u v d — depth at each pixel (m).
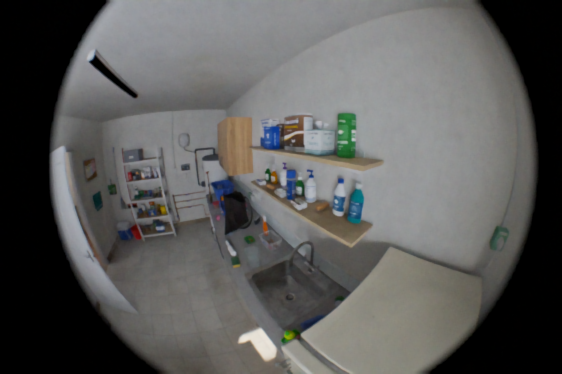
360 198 0.649
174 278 1.332
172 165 2.520
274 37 0.732
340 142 0.655
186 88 1.382
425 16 0.250
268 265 1.049
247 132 1.783
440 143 0.383
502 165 0.140
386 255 0.481
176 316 0.756
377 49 0.513
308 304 0.831
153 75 0.810
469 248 0.236
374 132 0.623
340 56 0.691
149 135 2.108
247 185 2.198
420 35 0.321
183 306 0.952
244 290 0.779
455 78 0.269
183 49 0.645
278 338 0.444
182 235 2.388
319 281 0.884
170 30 0.411
